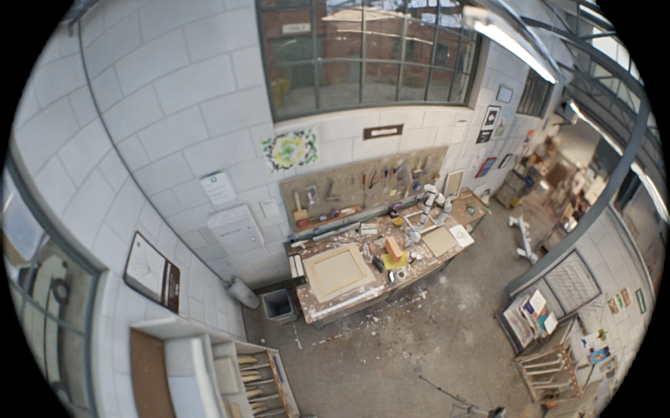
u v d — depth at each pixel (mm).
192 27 545
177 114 847
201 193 1289
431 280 2648
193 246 1603
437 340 2032
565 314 1154
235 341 1132
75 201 376
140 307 704
